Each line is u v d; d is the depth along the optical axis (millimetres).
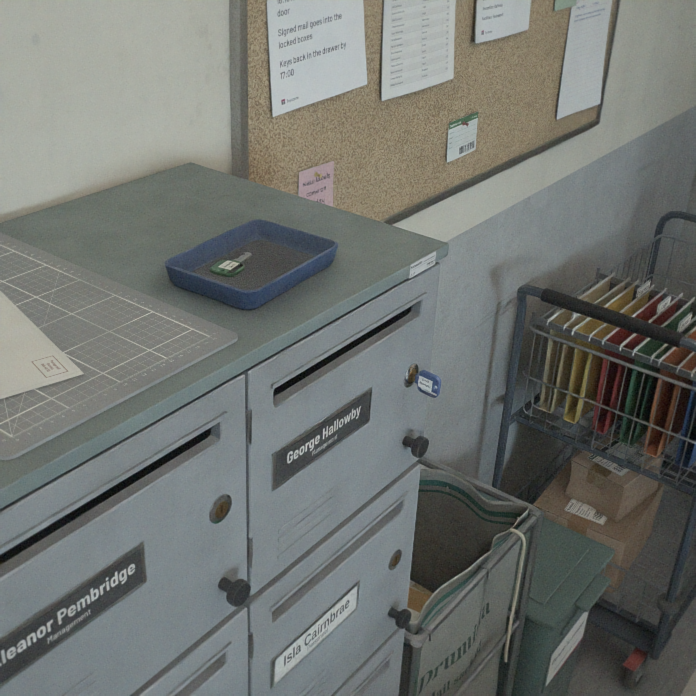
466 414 2299
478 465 2471
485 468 2519
